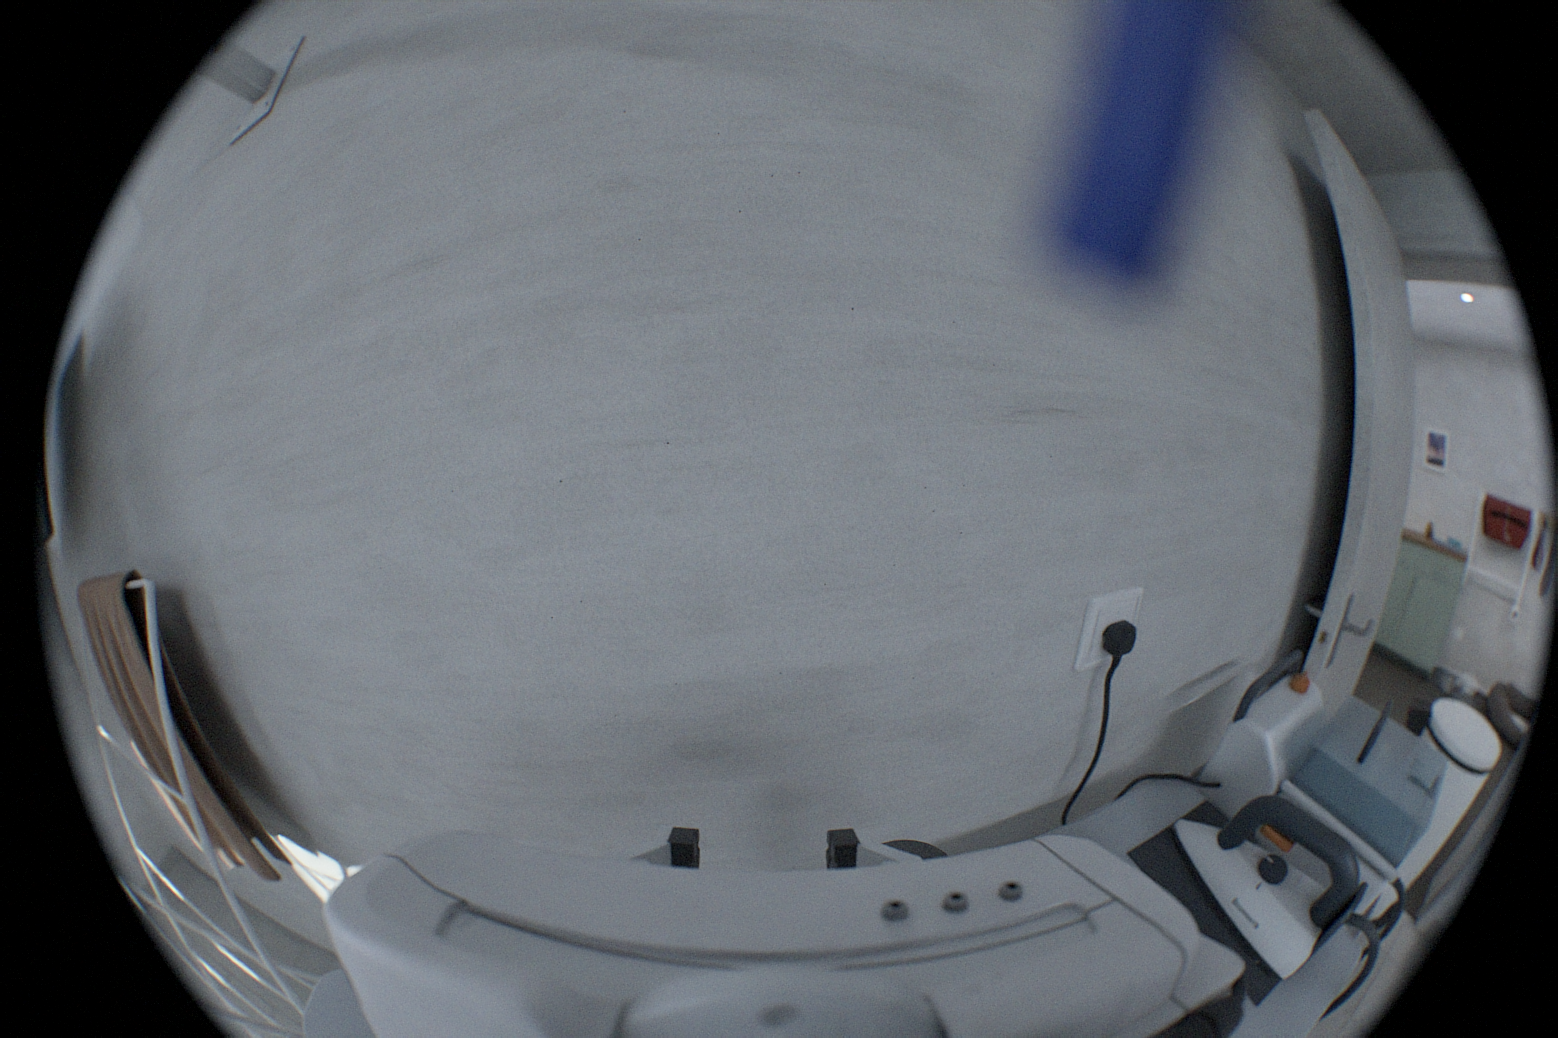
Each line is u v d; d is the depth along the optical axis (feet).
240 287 0.541
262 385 0.673
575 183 0.766
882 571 1.137
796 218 0.879
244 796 0.939
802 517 1.066
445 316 0.790
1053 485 1.162
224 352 0.582
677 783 1.217
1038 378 1.072
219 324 0.542
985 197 0.918
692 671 1.124
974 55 0.775
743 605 1.099
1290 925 0.402
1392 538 1.529
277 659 0.874
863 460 1.054
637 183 0.795
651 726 1.150
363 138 0.545
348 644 0.929
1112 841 1.143
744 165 0.822
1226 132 0.901
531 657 1.043
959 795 1.440
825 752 1.267
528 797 1.158
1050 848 0.324
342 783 1.034
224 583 0.757
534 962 0.168
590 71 0.665
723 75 0.733
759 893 0.291
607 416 0.932
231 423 0.657
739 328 0.931
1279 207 1.041
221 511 0.706
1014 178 0.910
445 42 0.498
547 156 0.727
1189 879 0.850
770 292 0.919
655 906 0.257
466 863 0.245
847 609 1.148
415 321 0.774
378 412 0.808
